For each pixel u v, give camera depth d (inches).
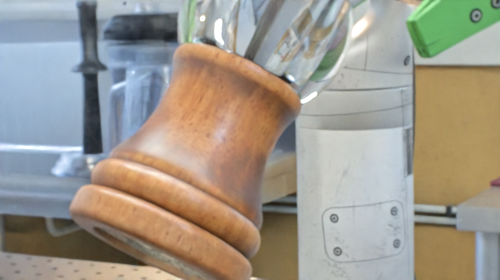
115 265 44.88
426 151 83.62
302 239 36.60
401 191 35.75
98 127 78.68
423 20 14.34
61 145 95.07
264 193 75.42
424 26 14.37
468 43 80.49
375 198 35.27
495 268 63.65
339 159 35.17
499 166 81.31
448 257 83.83
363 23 35.91
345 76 34.81
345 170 35.17
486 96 81.13
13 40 96.21
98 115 78.66
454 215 83.24
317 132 35.45
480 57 80.22
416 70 83.23
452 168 82.89
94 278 42.91
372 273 35.54
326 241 35.69
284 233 89.67
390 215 35.54
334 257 35.62
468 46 80.51
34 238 79.33
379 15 35.18
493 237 63.39
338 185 35.28
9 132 97.37
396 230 35.73
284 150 85.85
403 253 36.05
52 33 94.79
